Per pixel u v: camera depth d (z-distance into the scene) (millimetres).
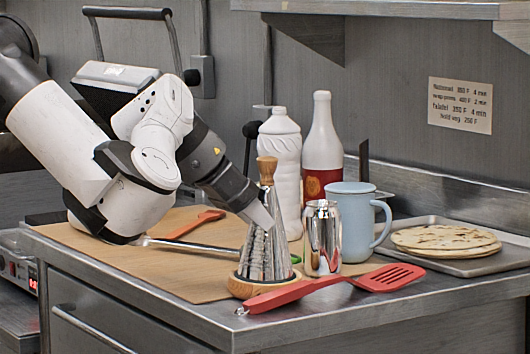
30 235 2481
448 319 2125
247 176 3229
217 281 2070
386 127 2697
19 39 1681
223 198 1903
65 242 2392
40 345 2576
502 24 2067
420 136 2600
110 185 1628
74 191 1626
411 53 2597
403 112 2640
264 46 3050
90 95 3032
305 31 2739
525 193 2283
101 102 3012
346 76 2805
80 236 2442
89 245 2361
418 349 2100
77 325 2244
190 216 2610
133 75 2831
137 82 2787
